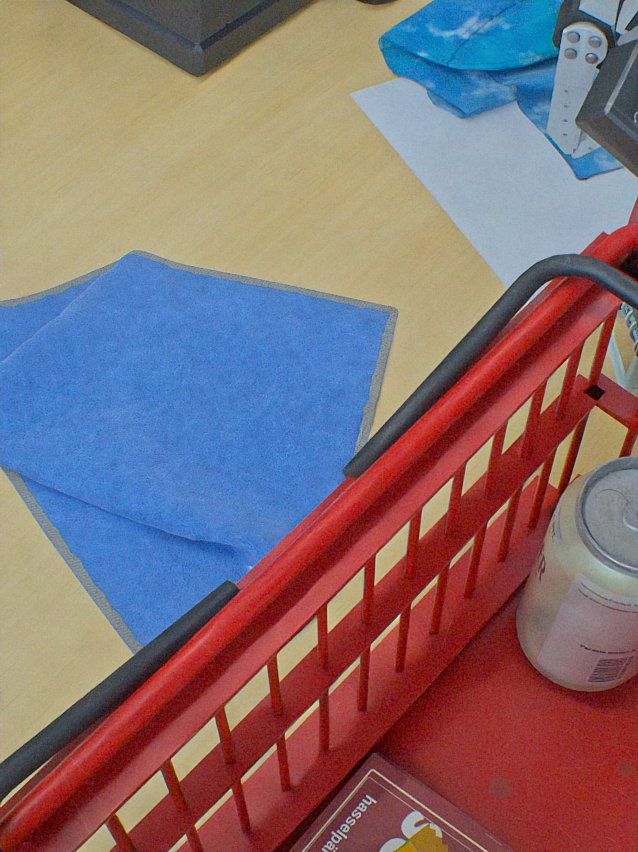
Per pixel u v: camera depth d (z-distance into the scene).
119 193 0.773
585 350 0.729
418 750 0.592
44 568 0.636
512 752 0.594
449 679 0.612
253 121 0.813
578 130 0.645
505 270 0.757
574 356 0.555
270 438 0.682
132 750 0.409
